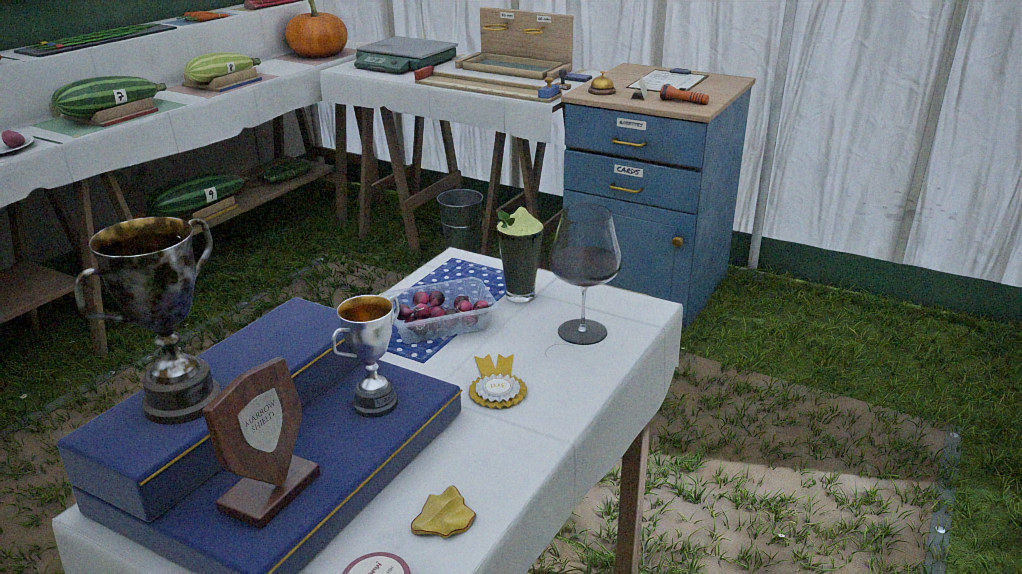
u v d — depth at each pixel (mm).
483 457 1164
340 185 3599
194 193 3012
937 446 2323
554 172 3532
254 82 2998
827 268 3110
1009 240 2768
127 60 2792
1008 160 2673
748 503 2124
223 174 3171
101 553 1027
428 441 1183
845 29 2737
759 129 3018
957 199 2793
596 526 2054
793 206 3078
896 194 2880
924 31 2632
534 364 1371
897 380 2608
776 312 2986
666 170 2619
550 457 1163
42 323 2948
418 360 1382
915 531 2040
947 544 2000
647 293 2845
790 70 2877
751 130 3035
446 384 1236
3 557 1987
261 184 3397
